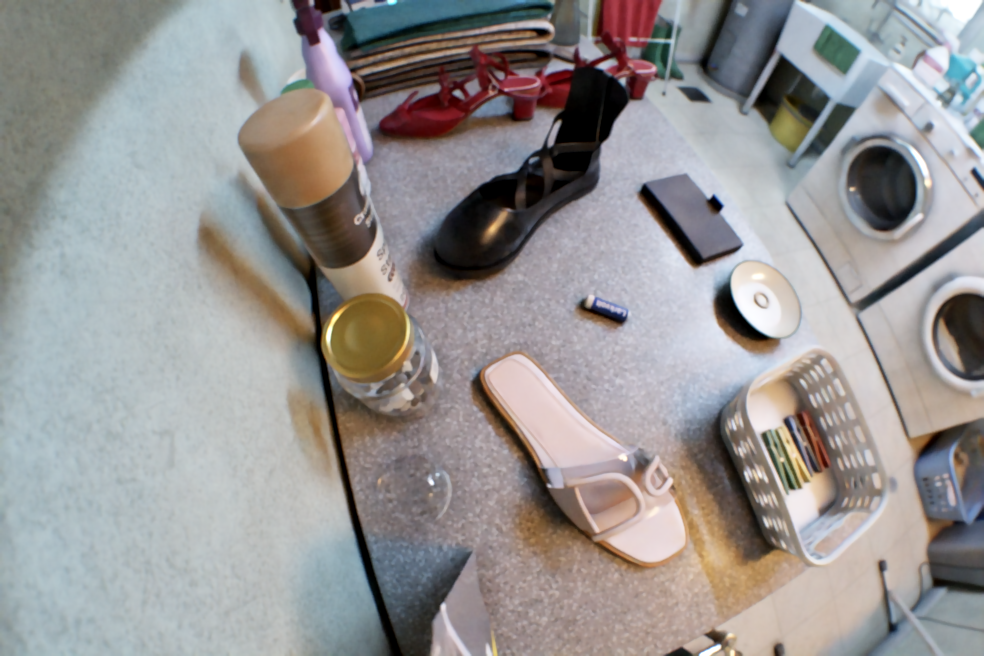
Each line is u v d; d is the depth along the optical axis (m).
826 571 1.123
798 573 0.317
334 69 0.327
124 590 0.088
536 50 0.552
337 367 0.248
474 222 0.364
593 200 0.449
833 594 1.092
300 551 0.233
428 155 0.471
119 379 0.117
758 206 1.647
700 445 0.359
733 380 0.380
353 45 0.456
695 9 1.685
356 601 0.287
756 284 0.413
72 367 0.091
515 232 0.384
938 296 0.952
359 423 0.360
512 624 0.308
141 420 0.126
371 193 0.449
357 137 0.418
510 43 0.497
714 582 0.318
